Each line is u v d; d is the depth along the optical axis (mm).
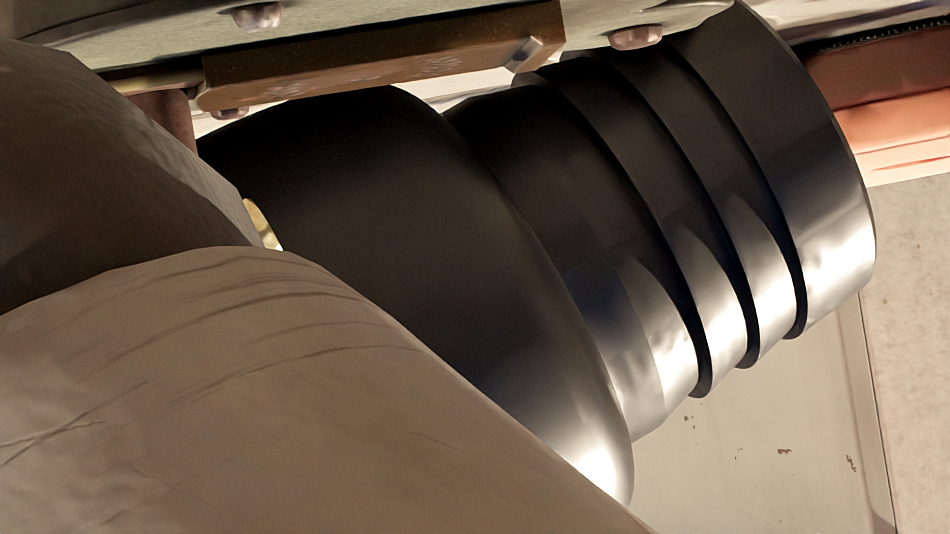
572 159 329
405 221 311
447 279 310
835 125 335
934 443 689
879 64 456
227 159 322
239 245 59
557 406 317
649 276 330
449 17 199
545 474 52
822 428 677
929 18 462
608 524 51
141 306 51
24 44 59
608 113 332
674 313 334
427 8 194
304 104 332
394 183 314
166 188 57
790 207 334
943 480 691
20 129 54
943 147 484
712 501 721
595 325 328
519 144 330
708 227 332
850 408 668
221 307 52
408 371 53
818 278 343
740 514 712
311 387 50
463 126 337
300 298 54
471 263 311
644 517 748
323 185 314
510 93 343
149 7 176
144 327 50
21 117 55
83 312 50
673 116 331
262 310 52
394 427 50
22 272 52
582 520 50
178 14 176
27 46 59
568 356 317
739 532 714
